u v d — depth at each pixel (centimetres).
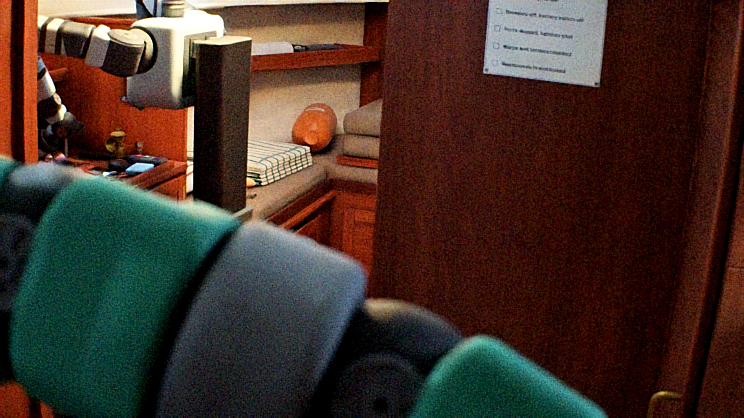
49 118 233.2
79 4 324.4
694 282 123.1
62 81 330.1
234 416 29.4
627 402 179.7
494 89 171.9
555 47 166.6
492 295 182.0
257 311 29.8
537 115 170.8
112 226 30.5
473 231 179.8
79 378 30.1
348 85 492.2
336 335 30.1
